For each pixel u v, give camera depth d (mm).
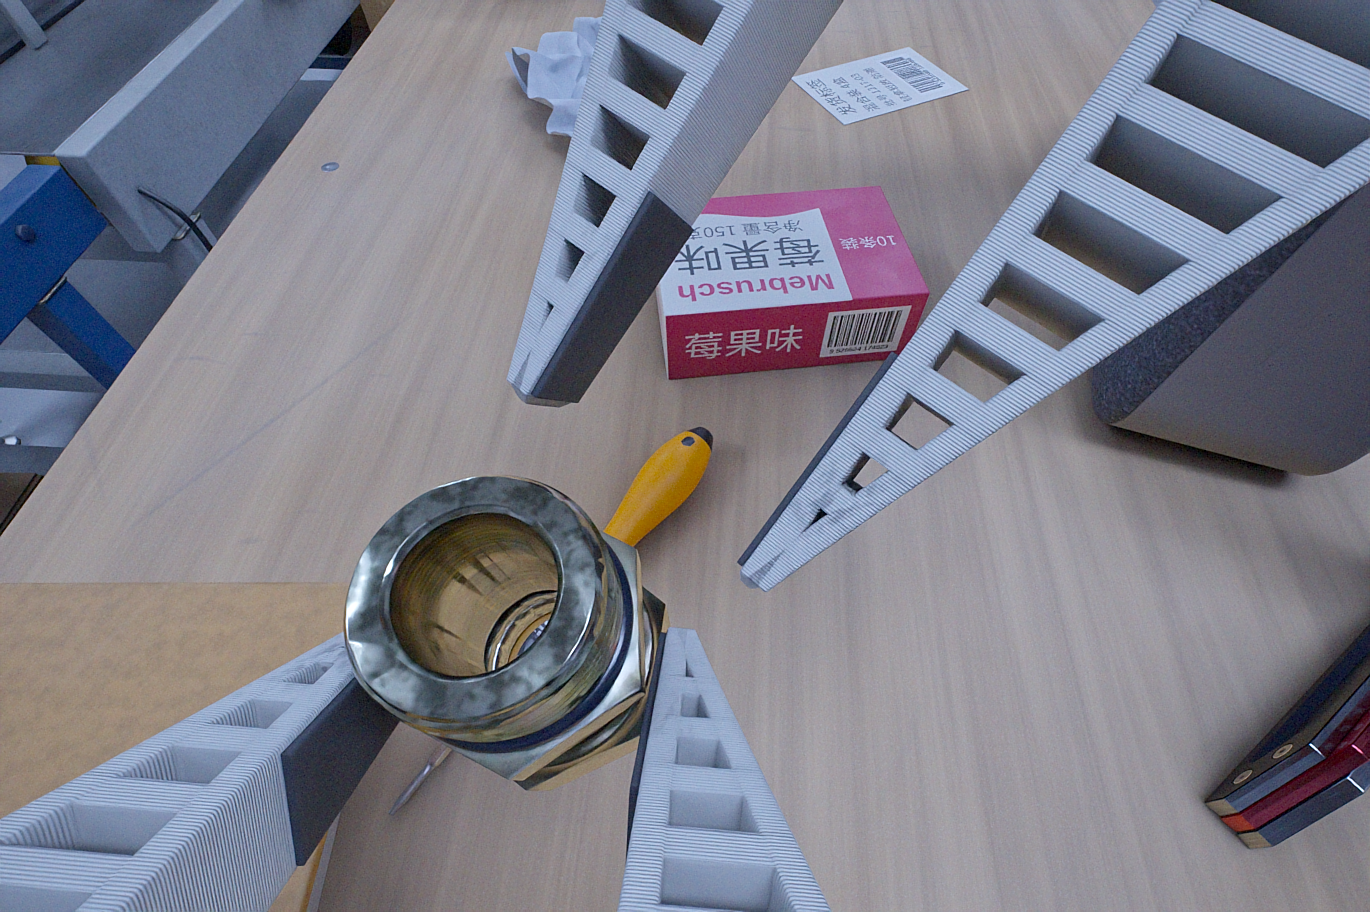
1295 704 259
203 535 299
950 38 568
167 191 745
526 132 484
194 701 166
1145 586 288
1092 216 70
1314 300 236
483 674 70
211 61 796
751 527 303
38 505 307
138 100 704
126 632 175
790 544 81
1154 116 66
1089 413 341
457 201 438
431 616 85
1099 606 282
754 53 86
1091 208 68
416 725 69
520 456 324
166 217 746
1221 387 276
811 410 341
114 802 61
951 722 256
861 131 487
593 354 99
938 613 280
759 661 269
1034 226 70
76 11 818
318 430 332
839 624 277
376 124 489
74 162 653
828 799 241
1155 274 73
